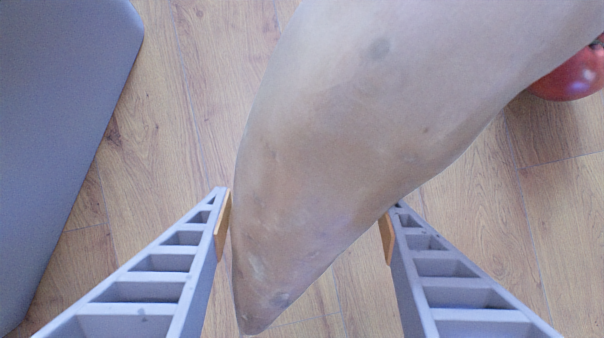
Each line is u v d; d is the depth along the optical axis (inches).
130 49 11.41
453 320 3.57
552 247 12.38
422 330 3.51
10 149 7.85
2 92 6.99
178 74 12.14
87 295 3.72
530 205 12.39
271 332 12.04
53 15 7.51
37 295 11.85
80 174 11.47
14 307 10.82
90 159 11.73
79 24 8.44
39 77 7.83
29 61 7.36
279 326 12.05
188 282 3.88
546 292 12.34
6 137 7.58
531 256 12.35
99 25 9.24
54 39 7.82
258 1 12.27
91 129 10.99
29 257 10.47
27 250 10.21
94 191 11.97
